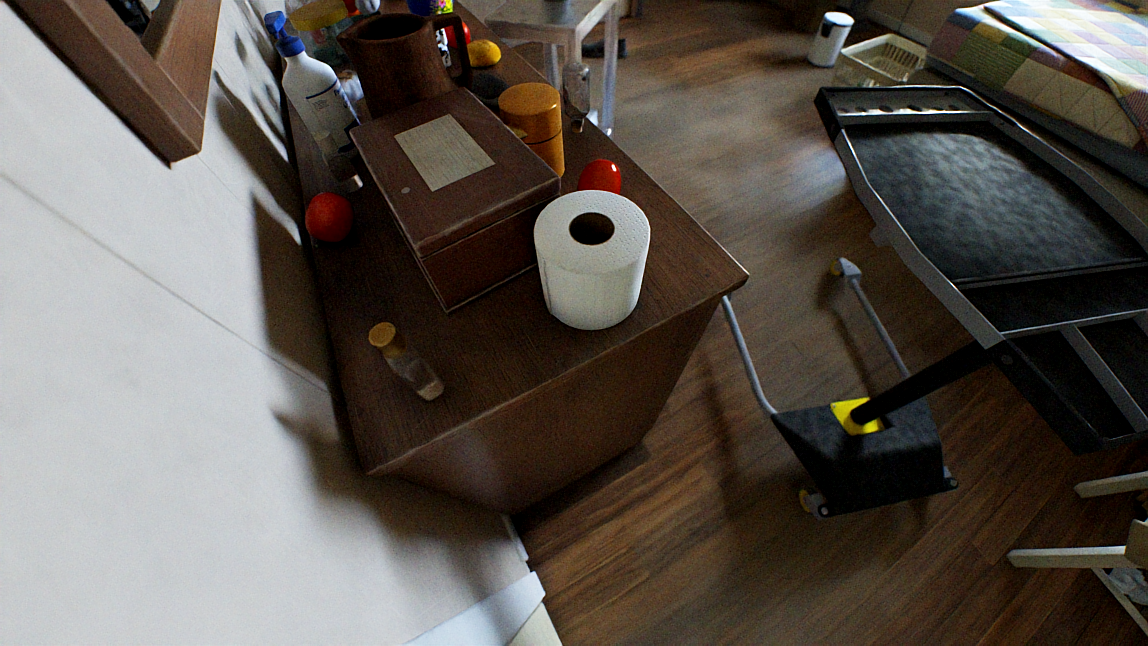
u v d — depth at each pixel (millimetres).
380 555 324
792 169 1784
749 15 2790
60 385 136
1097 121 1155
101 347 162
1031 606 854
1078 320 481
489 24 1132
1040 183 670
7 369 120
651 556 976
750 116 2027
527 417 469
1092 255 571
